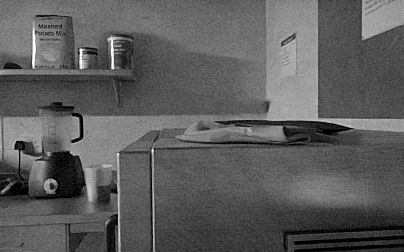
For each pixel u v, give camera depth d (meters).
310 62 1.343
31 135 1.821
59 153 1.500
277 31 1.741
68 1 1.819
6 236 1.236
